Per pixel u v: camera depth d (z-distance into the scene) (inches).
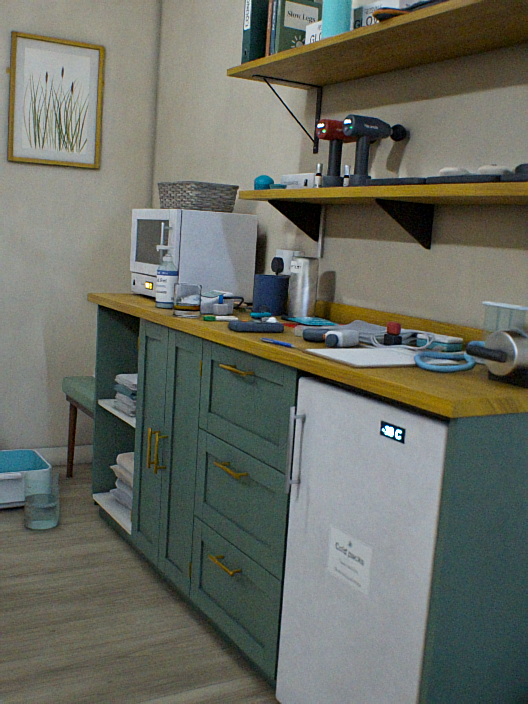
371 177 95.30
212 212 110.29
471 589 58.28
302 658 72.28
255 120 118.92
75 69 142.28
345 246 100.07
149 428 99.17
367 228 96.16
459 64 82.20
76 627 91.14
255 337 80.58
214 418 87.03
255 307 104.25
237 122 123.74
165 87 147.47
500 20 67.74
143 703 77.15
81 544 115.32
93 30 143.20
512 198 67.23
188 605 98.62
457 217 83.02
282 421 74.86
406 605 59.70
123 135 149.11
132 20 146.43
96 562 109.46
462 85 81.91
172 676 82.35
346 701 66.47
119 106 147.85
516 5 63.17
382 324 93.04
